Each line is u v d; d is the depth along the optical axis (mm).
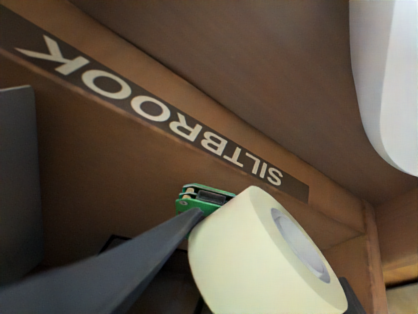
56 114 75
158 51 93
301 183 139
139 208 127
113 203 121
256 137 124
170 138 86
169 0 79
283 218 77
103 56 78
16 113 68
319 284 56
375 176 175
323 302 50
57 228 140
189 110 97
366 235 178
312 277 55
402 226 183
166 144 88
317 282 56
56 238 152
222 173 105
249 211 51
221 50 94
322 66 102
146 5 80
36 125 78
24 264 156
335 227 165
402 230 181
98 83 73
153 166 98
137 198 118
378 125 54
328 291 60
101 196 115
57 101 71
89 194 113
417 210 179
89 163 95
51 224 136
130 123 79
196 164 99
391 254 178
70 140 84
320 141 141
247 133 120
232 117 116
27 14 66
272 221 59
